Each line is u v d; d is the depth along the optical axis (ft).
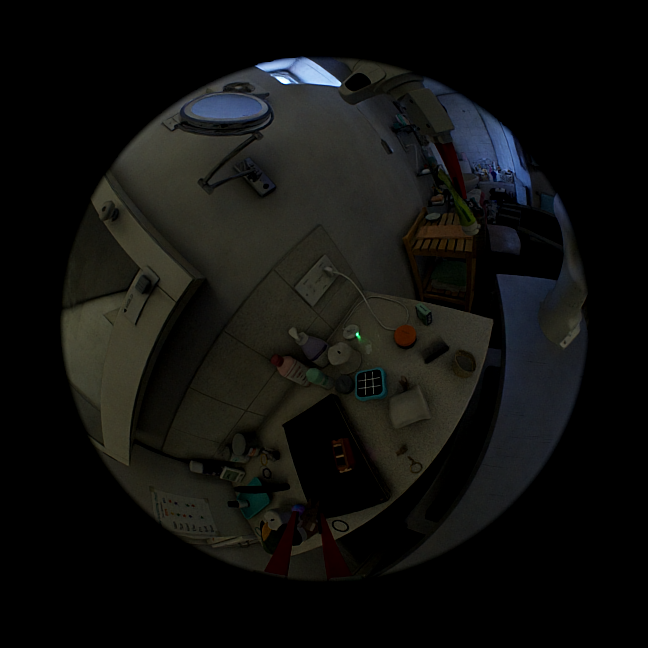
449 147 0.253
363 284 2.009
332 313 1.782
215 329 1.115
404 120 1.195
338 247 1.632
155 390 0.802
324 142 1.092
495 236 3.402
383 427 0.945
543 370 0.407
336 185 1.383
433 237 1.985
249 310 1.236
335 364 1.301
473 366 0.775
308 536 0.371
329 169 1.267
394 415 0.785
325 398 1.280
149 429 0.708
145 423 0.685
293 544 0.275
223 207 0.881
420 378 1.011
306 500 0.758
